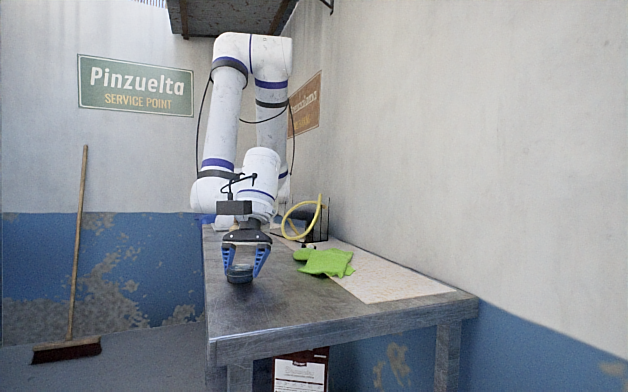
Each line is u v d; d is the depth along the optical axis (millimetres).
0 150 1741
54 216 1862
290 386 1013
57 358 1660
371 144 1049
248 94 2282
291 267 789
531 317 536
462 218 680
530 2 549
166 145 2084
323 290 625
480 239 636
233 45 1005
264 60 1032
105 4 1909
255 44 1014
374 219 1021
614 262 431
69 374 1578
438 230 747
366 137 1081
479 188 641
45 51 1806
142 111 2014
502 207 591
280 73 1074
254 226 703
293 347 466
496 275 600
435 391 643
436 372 641
